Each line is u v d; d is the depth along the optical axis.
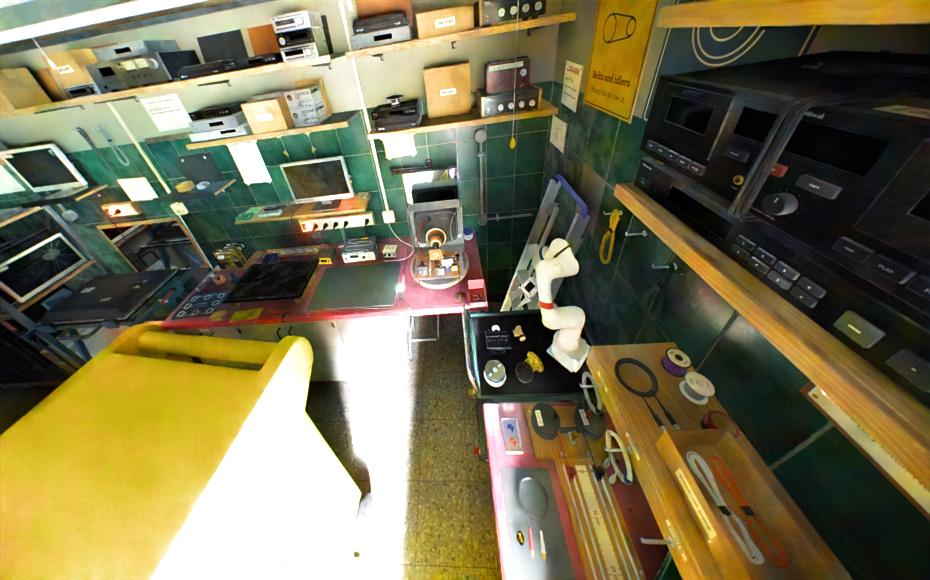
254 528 0.752
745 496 0.550
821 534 0.503
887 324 0.238
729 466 0.583
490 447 0.980
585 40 1.179
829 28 0.440
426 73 1.473
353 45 1.280
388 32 1.245
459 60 1.525
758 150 0.315
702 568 0.492
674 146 0.430
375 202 2.024
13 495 0.664
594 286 1.278
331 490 1.157
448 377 2.044
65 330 1.842
